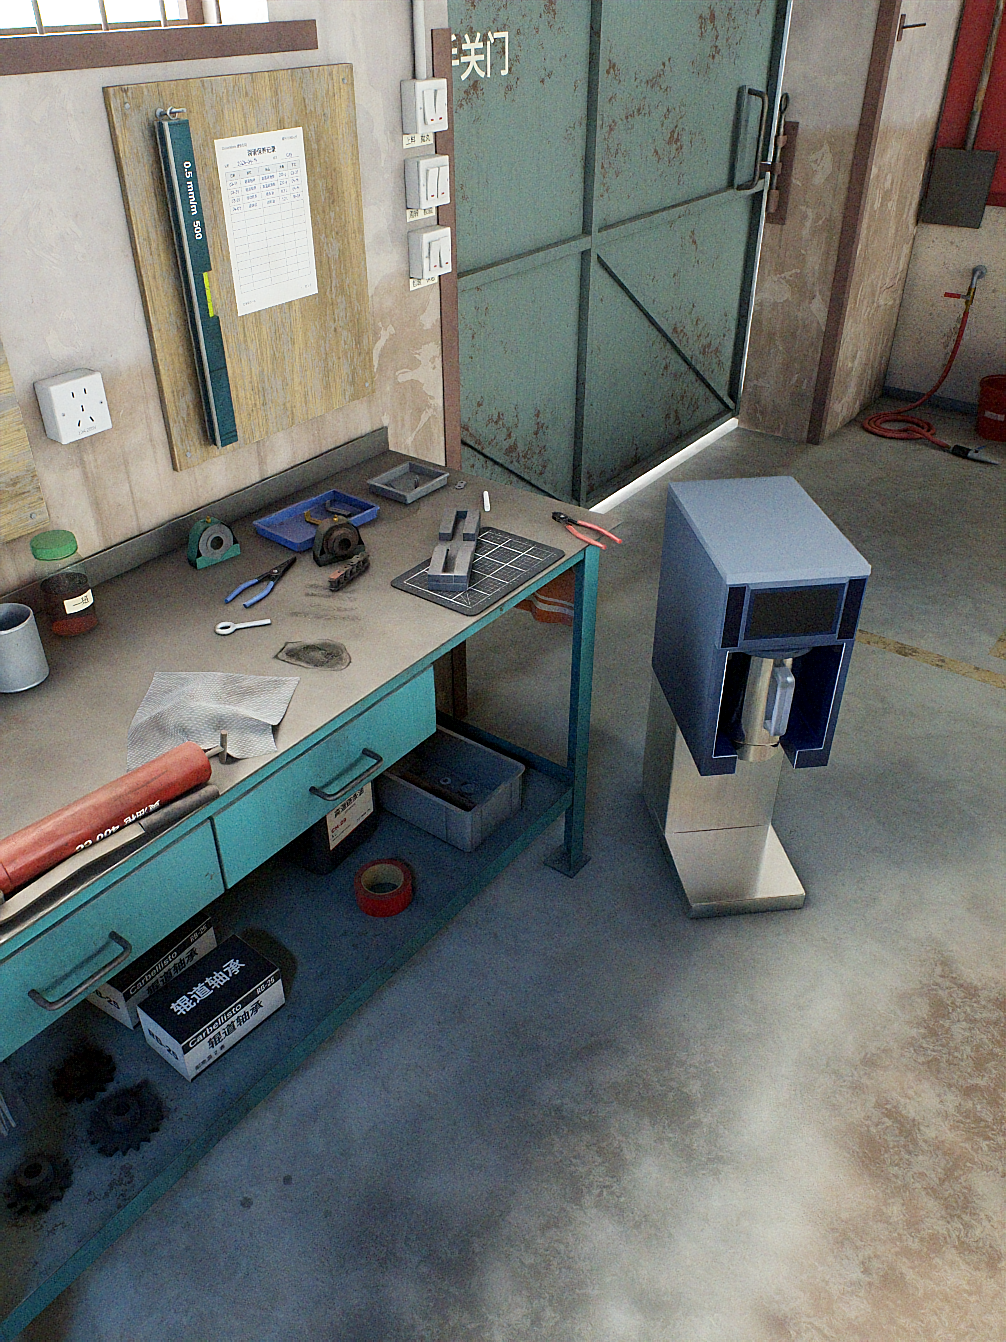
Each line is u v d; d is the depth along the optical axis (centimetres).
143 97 153.3
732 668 201.7
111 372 166.0
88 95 148.4
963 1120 186.6
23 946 118.7
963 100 420.9
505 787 214.0
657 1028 203.2
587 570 195.8
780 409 448.6
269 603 169.9
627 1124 186.5
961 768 267.6
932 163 437.6
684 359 416.6
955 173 429.1
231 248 174.2
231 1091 168.9
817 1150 182.1
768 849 237.6
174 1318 160.3
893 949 218.9
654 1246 168.8
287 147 176.4
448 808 208.8
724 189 394.6
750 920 225.8
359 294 201.1
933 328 468.1
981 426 450.2
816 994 209.6
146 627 164.0
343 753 154.2
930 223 449.8
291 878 208.1
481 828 213.3
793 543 192.9
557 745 276.6
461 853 213.6
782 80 389.8
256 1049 175.4
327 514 196.4
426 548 185.4
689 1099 190.5
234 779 133.3
